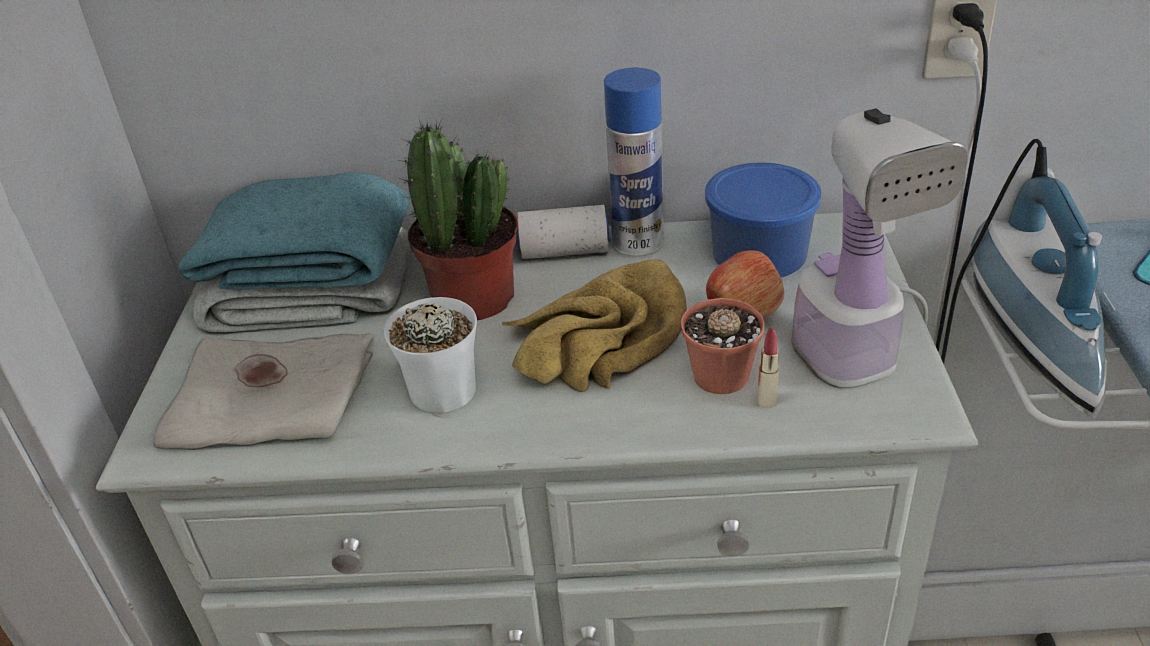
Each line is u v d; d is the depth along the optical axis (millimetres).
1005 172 1240
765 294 1039
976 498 1596
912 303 1098
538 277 1181
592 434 969
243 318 1123
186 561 1054
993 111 1190
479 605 1071
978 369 1433
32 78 1003
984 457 1540
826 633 1116
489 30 1127
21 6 988
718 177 1165
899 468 969
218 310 1126
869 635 1110
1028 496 1594
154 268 1258
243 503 989
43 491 984
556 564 1049
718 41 1136
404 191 1251
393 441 979
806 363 1022
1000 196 1144
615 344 1016
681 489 977
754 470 977
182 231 1283
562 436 969
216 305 1122
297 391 1023
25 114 987
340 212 1105
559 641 1142
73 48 1086
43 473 975
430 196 1019
